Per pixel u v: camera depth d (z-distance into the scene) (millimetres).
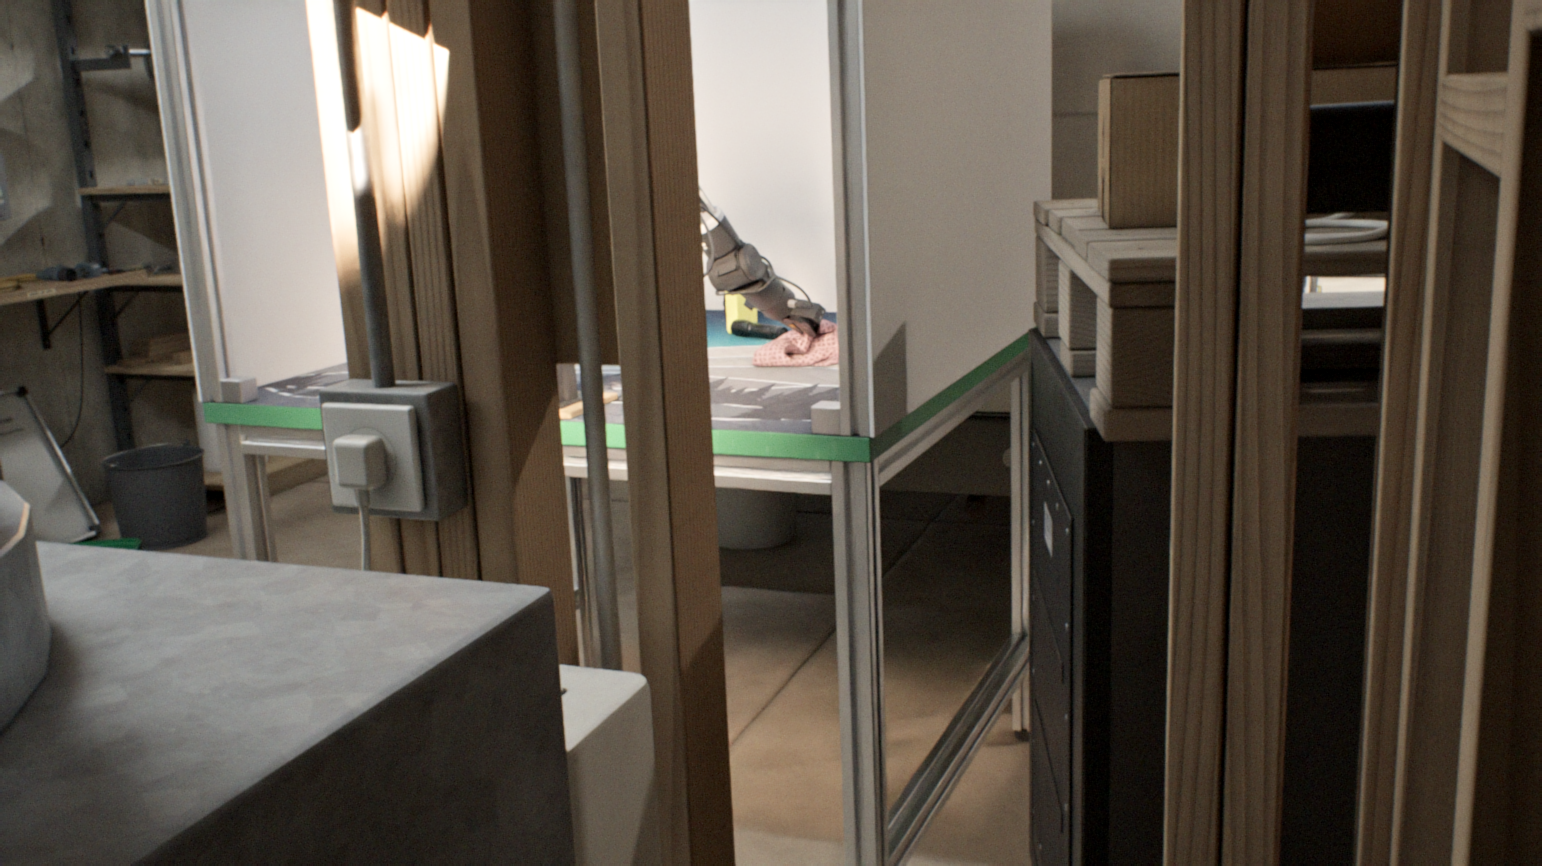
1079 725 1461
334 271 2510
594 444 1170
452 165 1117
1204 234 932
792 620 3601
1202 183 925
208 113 2226
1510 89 497
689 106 1117
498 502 1173
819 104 2807
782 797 2691
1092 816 1463
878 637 1924
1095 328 1571
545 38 1162
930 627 3513
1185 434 965
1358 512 1369
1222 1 896
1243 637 983
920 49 1908
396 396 1128
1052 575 1674
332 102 1142
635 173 1064
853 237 1769
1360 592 1387
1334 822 1443
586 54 1153
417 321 1165
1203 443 962
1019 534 2786
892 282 1850
